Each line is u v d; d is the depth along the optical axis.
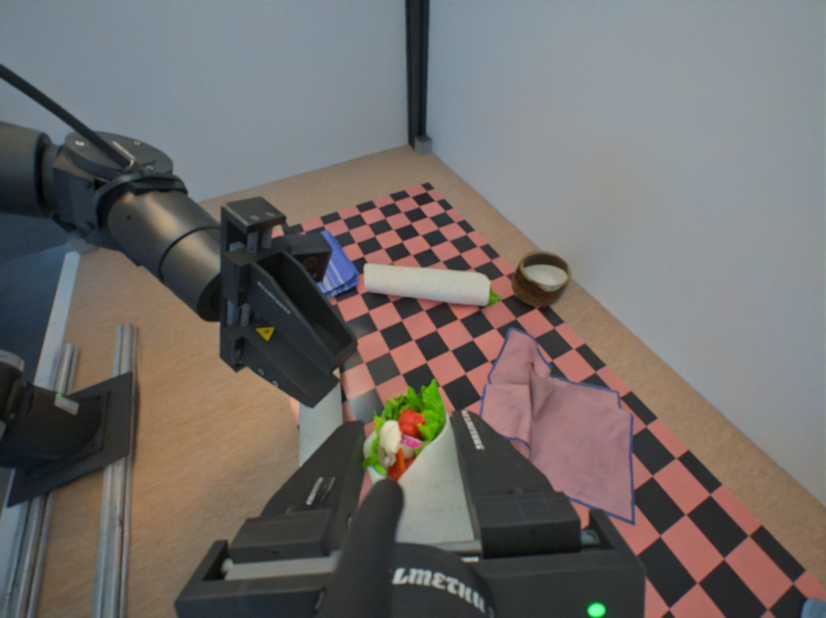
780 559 0.329
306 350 0.179
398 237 0.649
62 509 0.375
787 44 0.257
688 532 0.344
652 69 0.344
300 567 0.104
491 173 0.662
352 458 0.155
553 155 0.504
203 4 0.521
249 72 0.613
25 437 0.334
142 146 0.233
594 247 0.500
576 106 0.438
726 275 0.355
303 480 0.144
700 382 0.429
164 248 0.192
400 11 0.652
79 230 0.227
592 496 0.366
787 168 0.283
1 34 0.454
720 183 0.329
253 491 0.381
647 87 0.355
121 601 0.318
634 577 0.092
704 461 0.386
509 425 0.415
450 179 0.773
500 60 0.527
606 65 0.384
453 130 0.727
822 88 0.250
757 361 0.360
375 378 0.463
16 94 0.501
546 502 0.109
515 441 0.405
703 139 0.328
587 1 0.376
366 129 0.802
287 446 0.411
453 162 0.779
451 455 0.169
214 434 0.422
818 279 0.291
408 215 0.692
